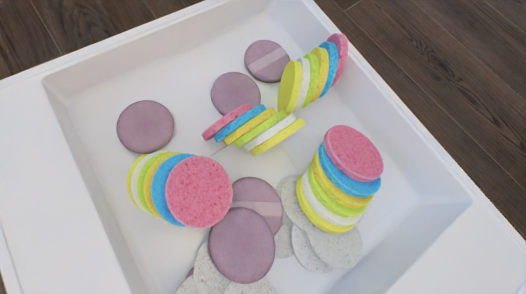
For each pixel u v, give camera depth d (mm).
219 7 395
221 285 298
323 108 427
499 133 499
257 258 299
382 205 377
